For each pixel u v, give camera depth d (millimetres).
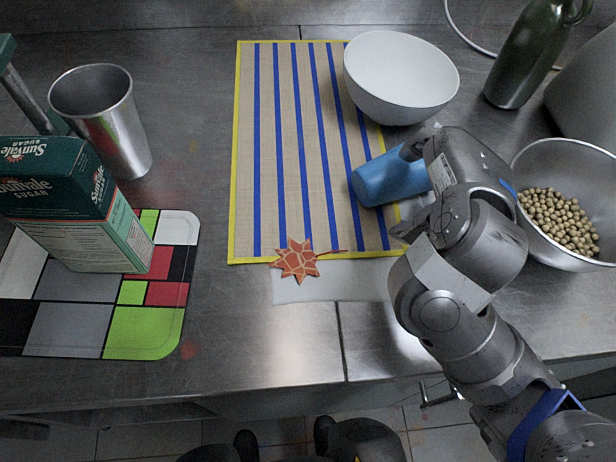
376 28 679
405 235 343
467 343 254
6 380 358
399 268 274
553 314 417
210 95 571
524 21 481
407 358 387
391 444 478
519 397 282
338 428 562
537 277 440
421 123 560
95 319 390
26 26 620
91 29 639
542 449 204
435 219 267
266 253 436
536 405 267
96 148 421
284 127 538
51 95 388
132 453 1050
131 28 646
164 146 516
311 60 618
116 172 465
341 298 416
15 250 425
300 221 460
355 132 539
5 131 519
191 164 502
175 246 437
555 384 272
